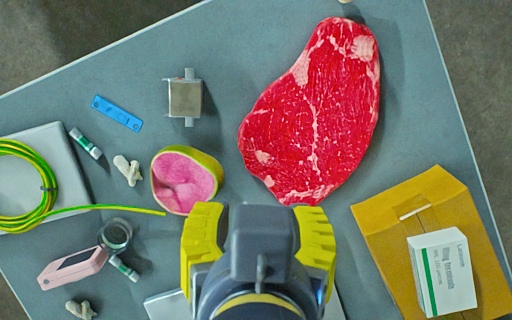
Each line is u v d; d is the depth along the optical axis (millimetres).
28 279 789
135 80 704
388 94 708
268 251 180
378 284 789
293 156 714
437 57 694
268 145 711
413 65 697
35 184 725
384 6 676
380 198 726
